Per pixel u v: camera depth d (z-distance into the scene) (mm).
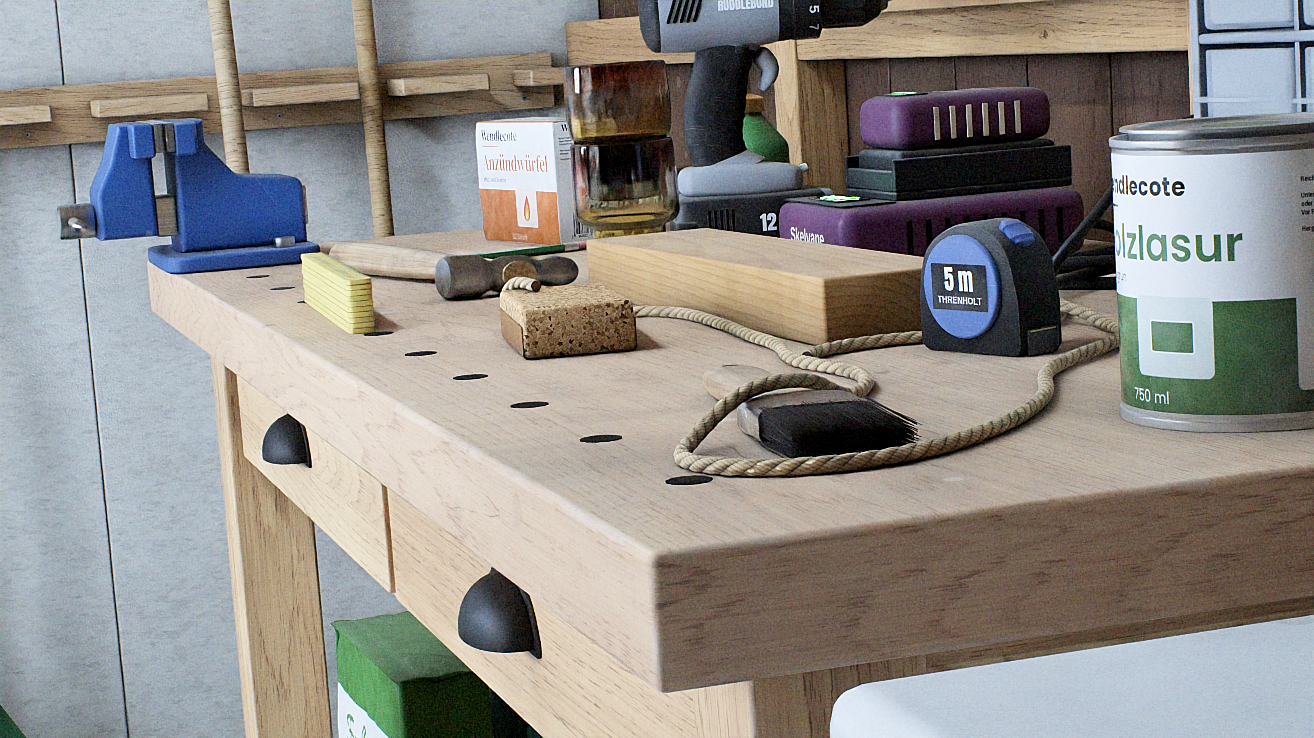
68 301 2992
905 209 1640
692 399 1175
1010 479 923
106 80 2977
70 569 3027
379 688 2456
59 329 2992
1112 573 891
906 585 866
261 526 2207
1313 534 915
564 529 938
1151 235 1000
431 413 1187
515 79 3096
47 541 3015
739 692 902
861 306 1325
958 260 1258
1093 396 1104
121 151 2073
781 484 944
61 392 3001
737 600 847
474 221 3135
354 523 1690
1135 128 1018
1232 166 974
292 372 1520
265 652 2221
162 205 2104
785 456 1004
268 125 3024
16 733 2898
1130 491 891
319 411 1441
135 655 3063
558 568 953
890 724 733
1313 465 914
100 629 3047
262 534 2209
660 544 849
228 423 2189
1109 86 1902
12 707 3024
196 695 3092
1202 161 979
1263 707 713
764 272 1387
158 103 2891
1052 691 745
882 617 865
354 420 1336
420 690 2386
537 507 974
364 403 1303
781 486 940
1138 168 1001
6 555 3002
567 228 2075
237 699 3109
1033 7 1900
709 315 1454
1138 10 1747
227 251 2084
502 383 1274
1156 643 792
